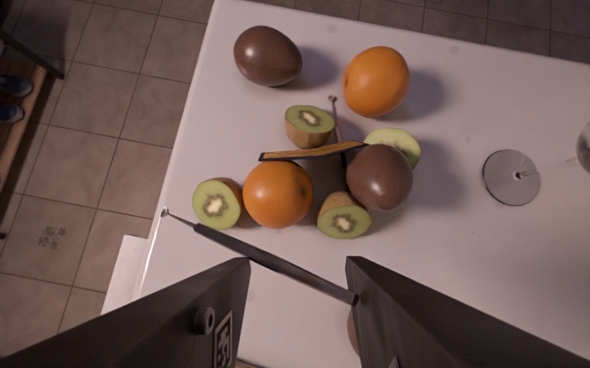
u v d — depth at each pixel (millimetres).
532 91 318
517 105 314
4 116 1063
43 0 1278
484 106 313
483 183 297
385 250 282
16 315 1041
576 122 313
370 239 283
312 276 96
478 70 321
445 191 294
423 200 292
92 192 1129
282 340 264
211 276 79
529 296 278
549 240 288
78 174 1141
